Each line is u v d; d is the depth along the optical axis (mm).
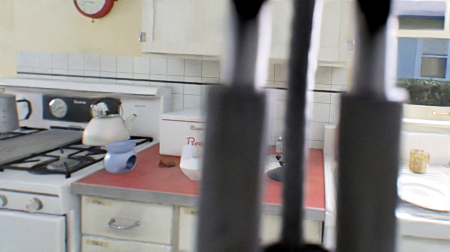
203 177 76
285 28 1153
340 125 83
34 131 1440
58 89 1454
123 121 1347
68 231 954
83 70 1599
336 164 87
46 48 1625
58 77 1620
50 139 1331
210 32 1189
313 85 1459
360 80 80
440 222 798
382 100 75
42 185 905
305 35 98
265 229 889
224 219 74
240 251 76
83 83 1466
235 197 74
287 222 104
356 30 80
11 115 1395
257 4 74
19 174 967
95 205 951
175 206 940
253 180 76
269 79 1483
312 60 106
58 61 1613
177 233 946
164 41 1206
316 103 1463
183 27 1201
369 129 76
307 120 109
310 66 104
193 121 1204
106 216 949
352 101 78
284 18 1151
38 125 1550
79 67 1601
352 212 81
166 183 965
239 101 71
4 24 1645
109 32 1575
